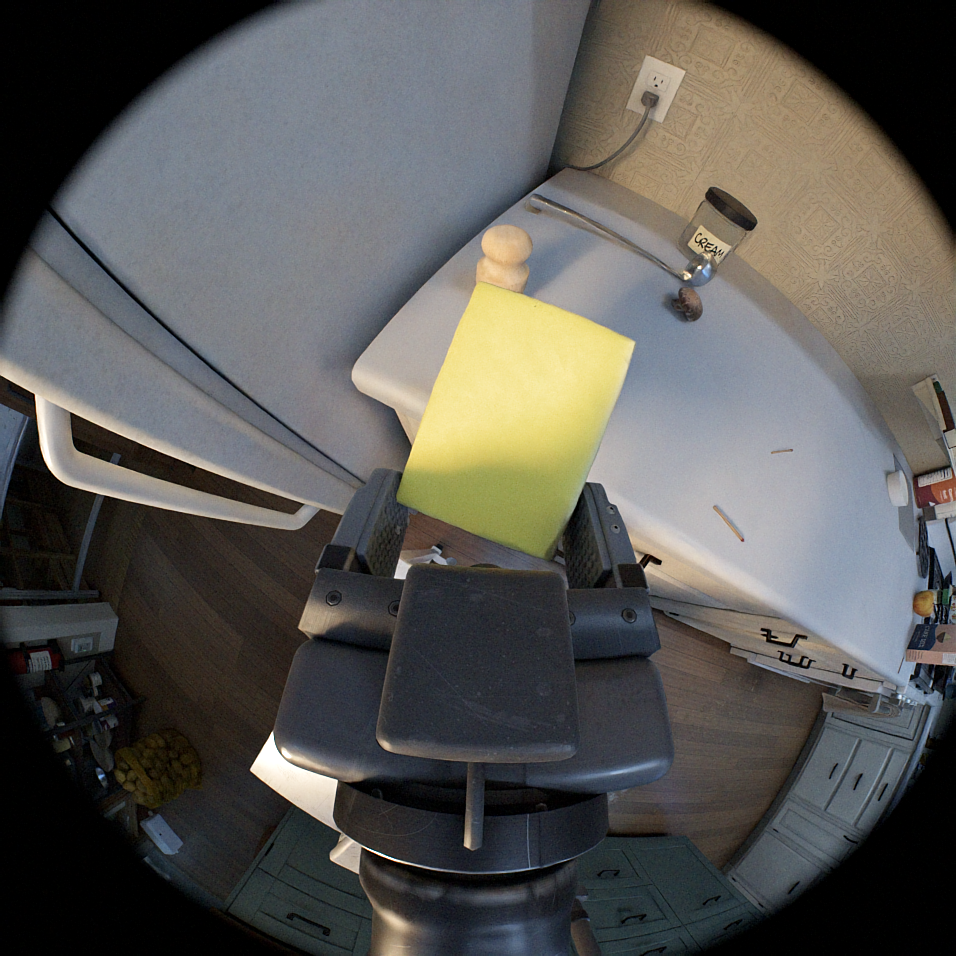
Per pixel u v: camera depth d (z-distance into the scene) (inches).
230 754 29.06
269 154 3.19
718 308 13.12
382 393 10.28
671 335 11.90
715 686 41.20
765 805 31.96
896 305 7.96
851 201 5.79
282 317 6.88
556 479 4.63
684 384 11.27
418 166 7.25
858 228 6.78
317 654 2.25
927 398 8.84
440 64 3.94
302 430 10.62
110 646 27.52
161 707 28.09
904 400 11.94
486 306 4.36
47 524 25.06
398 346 10.29
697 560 9.87
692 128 9.12
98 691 19.56
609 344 4.31
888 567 10.99
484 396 4.54
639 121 10.50
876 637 9.50
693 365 11.63
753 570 9.66
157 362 3.94
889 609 10.17
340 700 1.97
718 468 10.51
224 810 23.70
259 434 8.51
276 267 5.64
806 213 9.09
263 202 4.01
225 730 30.45
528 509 4.71
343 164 5.00
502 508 4.74
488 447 4.63
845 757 22.41
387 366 10.06
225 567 38.39
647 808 33.74
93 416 2.73
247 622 36.86
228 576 38.13
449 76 4.58
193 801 22.05
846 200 6.04
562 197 14.16
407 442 23.57
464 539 44.04
